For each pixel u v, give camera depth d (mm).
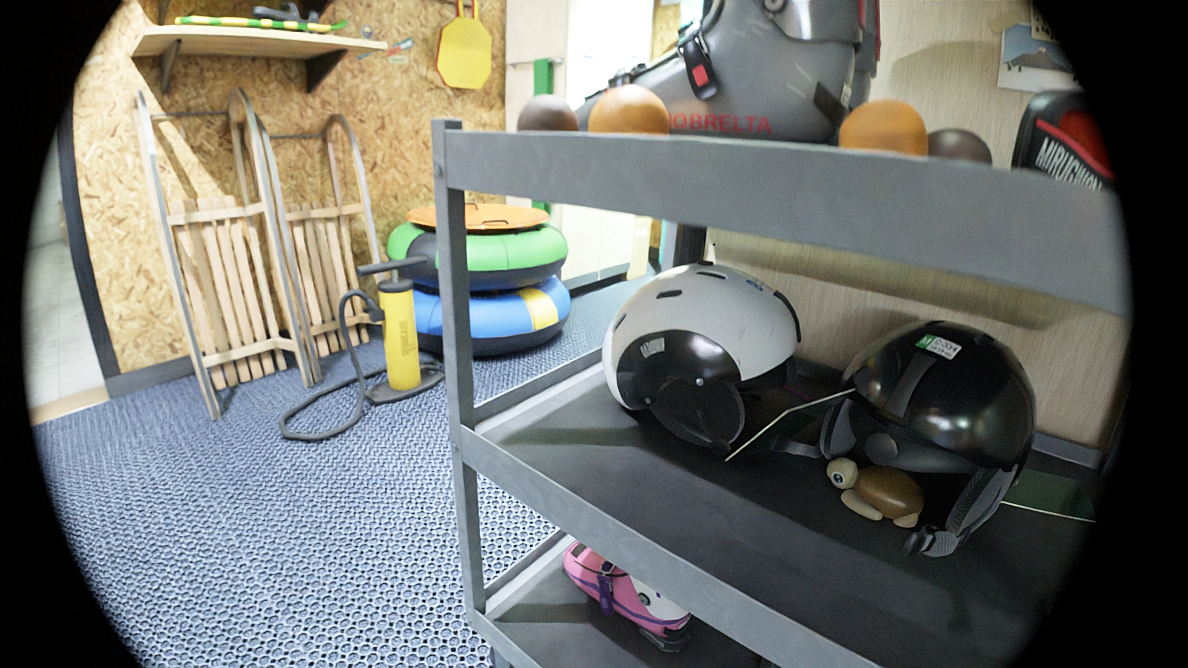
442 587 1032
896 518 500
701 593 415
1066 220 199
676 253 935
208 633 845
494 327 1992
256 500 1228
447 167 494
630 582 710
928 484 561
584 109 528
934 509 518
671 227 917
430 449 1497
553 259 2088
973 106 615
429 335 1997
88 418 1478
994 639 350
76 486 1151
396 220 2400
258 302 1988
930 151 401
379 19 2045
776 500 537
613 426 668
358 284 2333
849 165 262
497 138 437
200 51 1495
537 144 408
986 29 573
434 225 1950
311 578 1016
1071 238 200
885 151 338
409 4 2128
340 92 2015
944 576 426
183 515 1141
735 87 426
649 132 387
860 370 519
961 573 428
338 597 973
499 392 1842
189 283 1626
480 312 1987
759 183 298
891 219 255
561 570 849
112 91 1372
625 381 648
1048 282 211
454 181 493
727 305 580
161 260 1659
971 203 227
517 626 739
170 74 1401
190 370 1826
